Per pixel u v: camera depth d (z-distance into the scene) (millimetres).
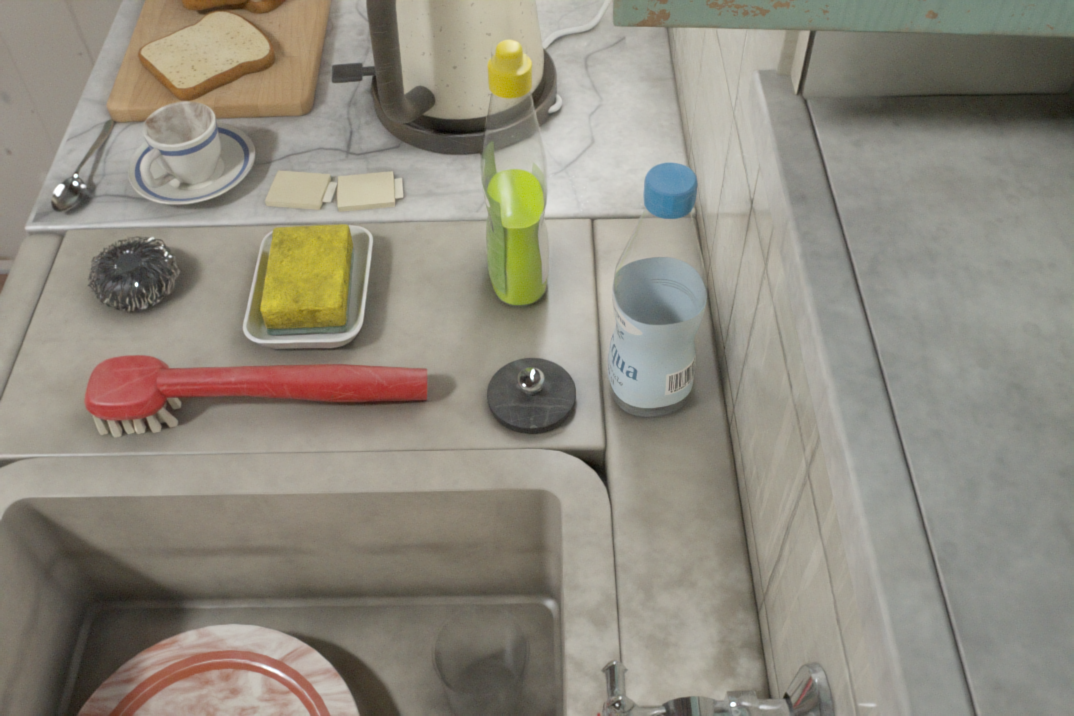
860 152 563
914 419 452
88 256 907
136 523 784
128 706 791
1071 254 512
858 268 509
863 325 486
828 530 515
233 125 1017
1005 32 460
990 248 516
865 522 421
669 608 689
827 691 514
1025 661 382
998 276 504
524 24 933
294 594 876
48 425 793
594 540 722
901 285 501
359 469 763
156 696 801
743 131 710
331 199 947
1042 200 537
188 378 766
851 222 529
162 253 869
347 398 780
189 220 933
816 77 586
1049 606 396
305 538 803
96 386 764
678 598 693
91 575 848
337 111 1027
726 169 777
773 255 626
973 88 592
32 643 784
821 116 583
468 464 764
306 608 878
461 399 801
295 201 937
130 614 878
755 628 680
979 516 421
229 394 774
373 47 855
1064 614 393
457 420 789
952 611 395
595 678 660
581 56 1076
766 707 528
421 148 985
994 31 460
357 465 765
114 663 850
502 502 764
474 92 944
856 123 579
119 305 848
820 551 530
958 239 520
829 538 513
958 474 434
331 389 774
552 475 756
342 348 836
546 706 822
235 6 1111
